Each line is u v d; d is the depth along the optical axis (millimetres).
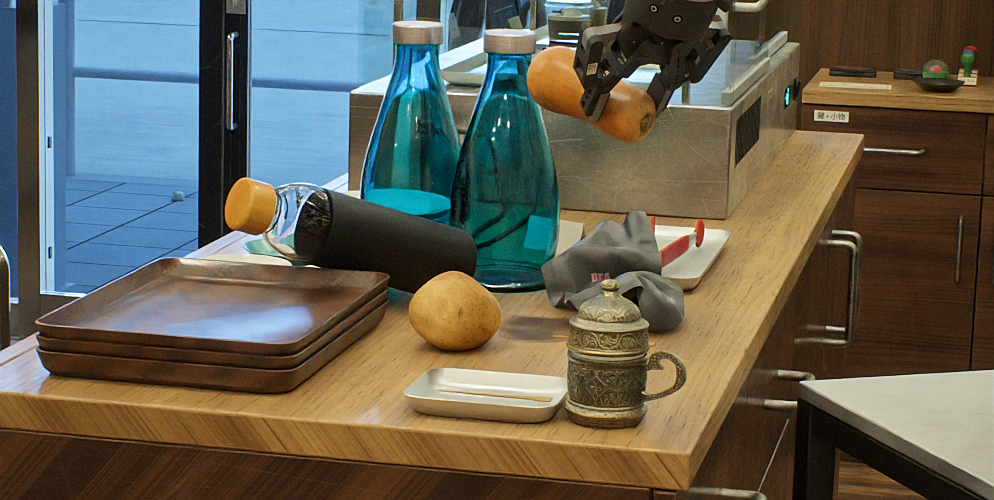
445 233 2164
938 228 4831
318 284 2114
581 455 1726
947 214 4822
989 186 4793
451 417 1786
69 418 1815
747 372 2061
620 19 1947
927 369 4887
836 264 3166
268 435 1779
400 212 2149
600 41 1934
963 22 5157
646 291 2079
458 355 1987
